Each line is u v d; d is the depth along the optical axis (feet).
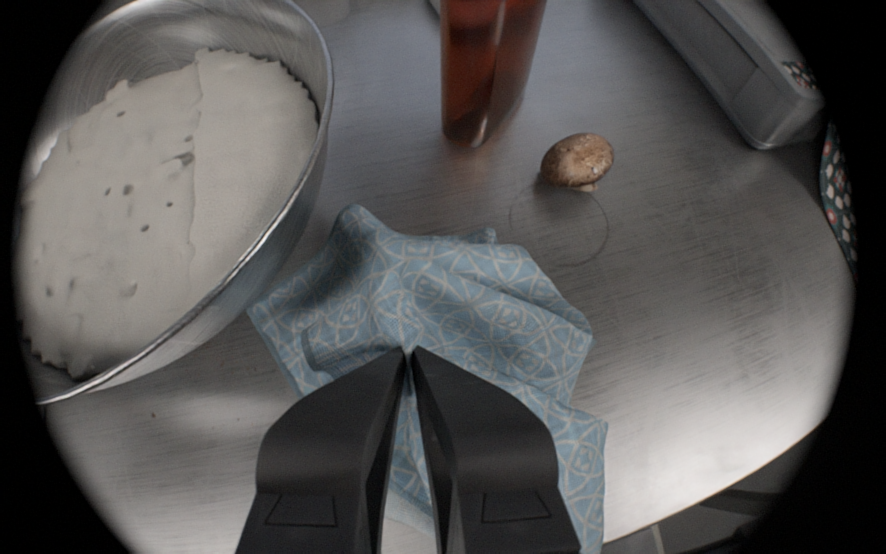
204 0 0.688
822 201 0.836
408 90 0.998
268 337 0.719
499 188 0.859
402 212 0.838
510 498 0.206
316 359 0.491
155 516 0.584
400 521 0.572
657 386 0.670
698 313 0.725
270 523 0.185
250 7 0.674
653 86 0.999
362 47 1.082
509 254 0.609
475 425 0.235
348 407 0.261
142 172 0.657
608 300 0.743
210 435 0.648
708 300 0.736
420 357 0.395
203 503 0.598
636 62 1.042
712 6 0.851
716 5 0.837
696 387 0.665
